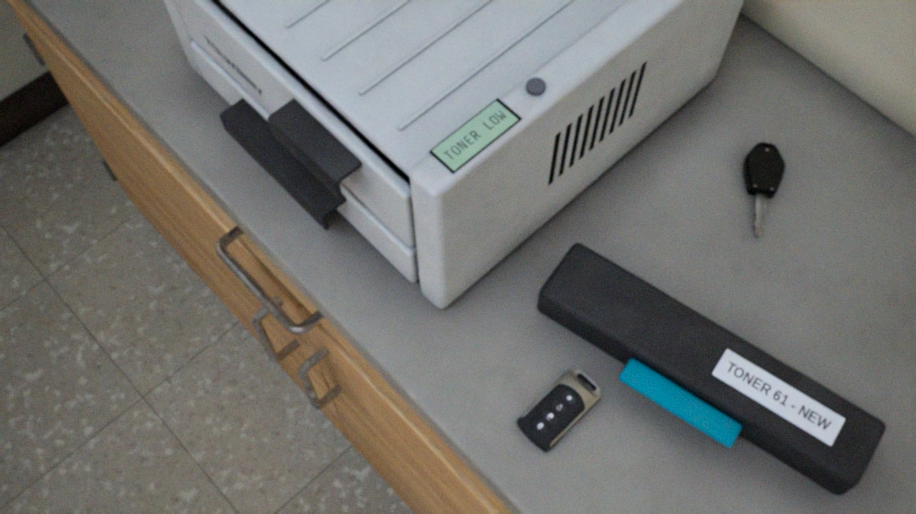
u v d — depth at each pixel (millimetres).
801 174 857
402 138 668
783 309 795
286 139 697
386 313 791
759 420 709
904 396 760
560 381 755
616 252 819
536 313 792
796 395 718
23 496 1498
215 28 748
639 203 842
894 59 839
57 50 1160
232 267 918
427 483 1102
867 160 864
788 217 836
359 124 674
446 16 719
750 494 723
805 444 701
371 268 810
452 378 765
